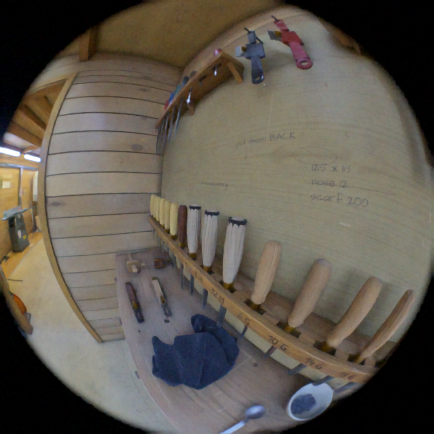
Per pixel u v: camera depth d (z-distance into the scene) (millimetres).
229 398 100
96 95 346
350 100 74
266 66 162
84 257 521
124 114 501
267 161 214
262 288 156
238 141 262
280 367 169
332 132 118
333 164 128
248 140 241
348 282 110
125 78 402
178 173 521
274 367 174
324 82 93
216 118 314
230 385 138
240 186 270
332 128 116
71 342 331
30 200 1410
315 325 119
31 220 1485
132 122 546
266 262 151
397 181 51
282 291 198
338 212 130
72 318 586
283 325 141
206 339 255
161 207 503
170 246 400
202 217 391
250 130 234
